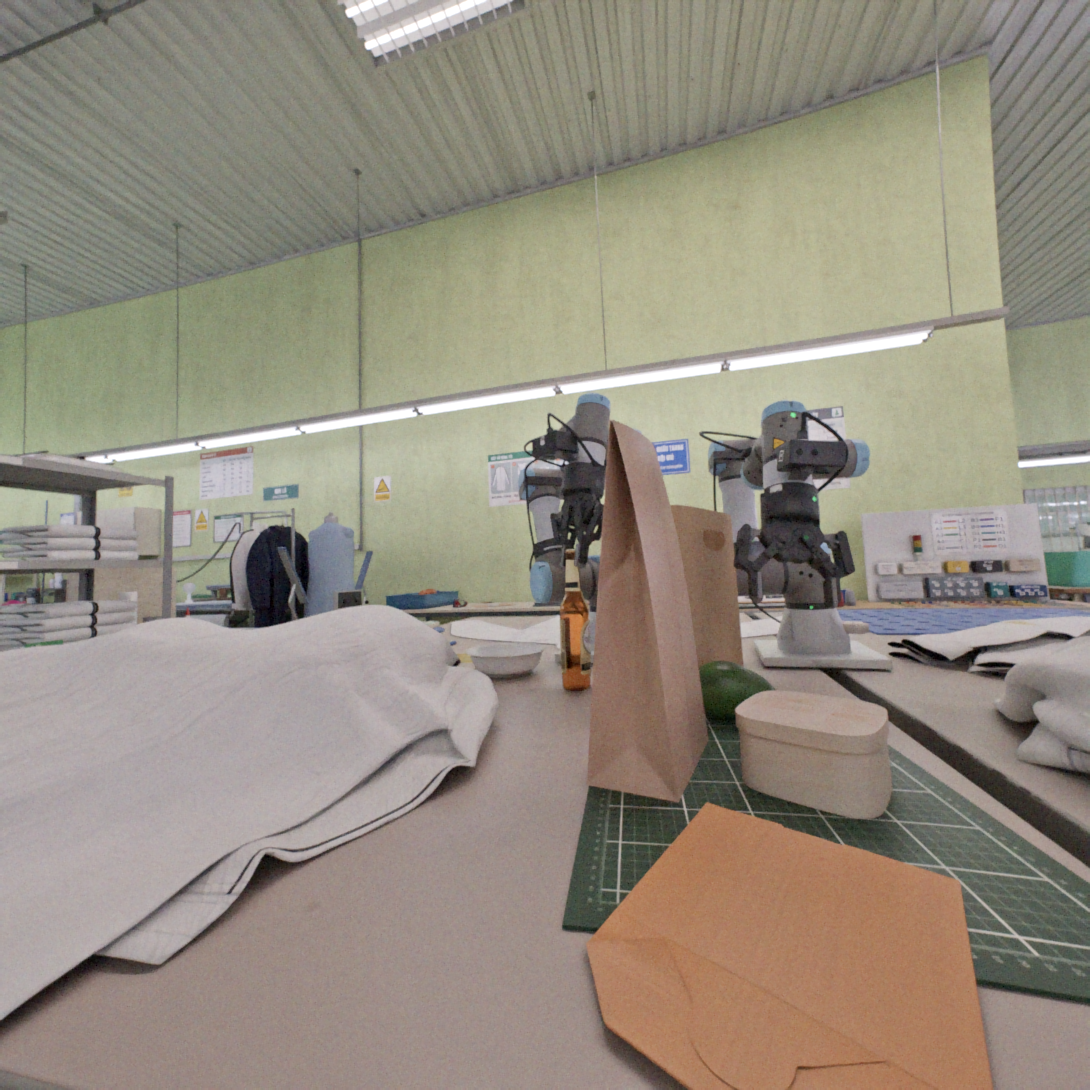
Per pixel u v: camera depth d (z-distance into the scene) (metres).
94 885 0.303
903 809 0.357
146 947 0.255
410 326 4.798
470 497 4.496
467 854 0.325
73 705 0.391
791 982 0.216
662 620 0.410
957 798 0.373
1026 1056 0.192
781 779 0.377
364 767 0.436
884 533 3.323
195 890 0.292
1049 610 1.487
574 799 0.396
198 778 0.382
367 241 5.012
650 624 0.403
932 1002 0.207
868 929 0.243
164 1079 0.196
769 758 0.384
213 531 5.352
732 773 0.427
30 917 0.280
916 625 1.251
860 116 3.760
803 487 0.619
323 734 0.449
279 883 0.305
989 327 3.439
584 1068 0.187
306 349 5.151
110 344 6.004
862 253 3.692
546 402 4.342
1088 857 0.342
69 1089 0.197
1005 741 0.488
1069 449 5.133
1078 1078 0.186
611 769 0.414
